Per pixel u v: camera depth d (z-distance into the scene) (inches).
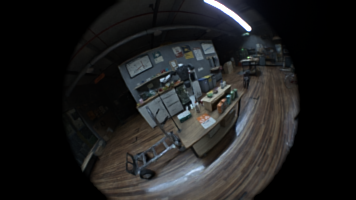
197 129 26.83
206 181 20.05
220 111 28.06
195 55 99.53
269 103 33.11
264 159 12.31
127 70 66.84
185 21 86.34
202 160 31.70
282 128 13.39
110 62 87.27
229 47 195.77
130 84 74.02
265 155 13.33
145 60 73.32
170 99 78.37
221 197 9.89
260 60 109.65
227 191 11.25
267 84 50.76
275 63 71.16
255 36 81.95
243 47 144.08
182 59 93.32
